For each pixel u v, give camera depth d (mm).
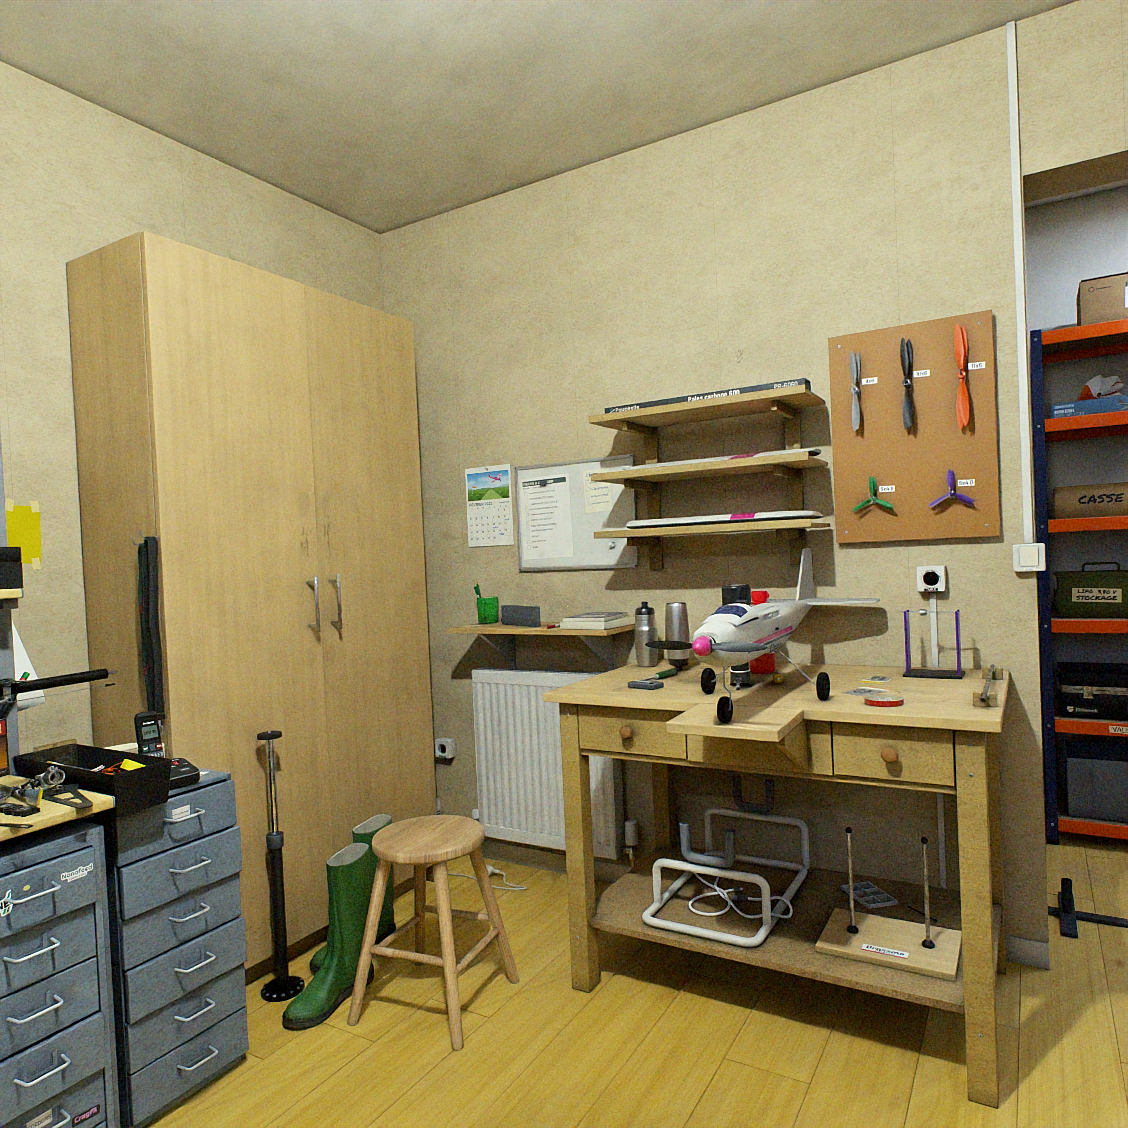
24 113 2075
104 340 2065
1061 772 3263
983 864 1592
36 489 2073
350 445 2537
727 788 2544
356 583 2542
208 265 2111
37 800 1427
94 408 2101
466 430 3026
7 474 2015
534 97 2299
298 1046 1912
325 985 2061
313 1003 2011
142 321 1976
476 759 2934
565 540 2807
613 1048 1849
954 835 2208
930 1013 1929
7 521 2011
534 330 2851
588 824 2103
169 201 2422
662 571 2631
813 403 2284
